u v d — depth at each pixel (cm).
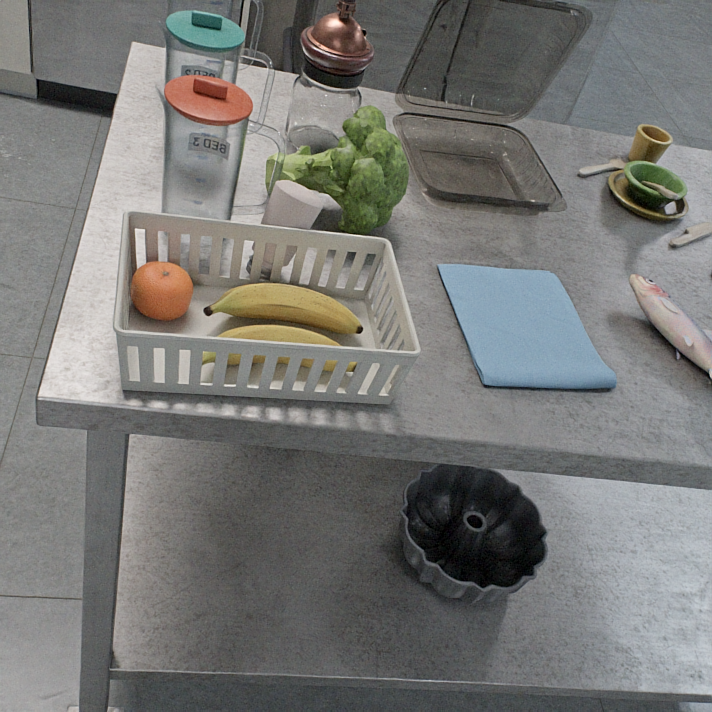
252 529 142.6
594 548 157.1
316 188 103.6
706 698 141.1
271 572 137.5
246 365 77.6
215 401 80.1
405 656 132.3
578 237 118.0
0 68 257.7
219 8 248.5
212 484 147.4
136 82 120.5
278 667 126.2
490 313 99.4
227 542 139.6
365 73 252.9
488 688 133.4
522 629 140.8
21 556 157.0
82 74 259.3
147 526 138.4
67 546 160.5
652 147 135.1
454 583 133.1
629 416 92.6
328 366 84.6
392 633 134.6
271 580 136.4
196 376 78.0
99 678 120.5
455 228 112.3
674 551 161.2
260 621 130.9
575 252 114.9
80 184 244.2
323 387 84.2
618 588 151.7
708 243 125.2
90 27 249.9
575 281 109.7
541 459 86.9
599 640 142.9
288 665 126.8
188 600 130.6
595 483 169.4
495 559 148.5
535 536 146.2
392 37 246.0
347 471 156.6
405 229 109.4
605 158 138.2
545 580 149.2
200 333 85.7
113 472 89.6
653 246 120.9
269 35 314.7
